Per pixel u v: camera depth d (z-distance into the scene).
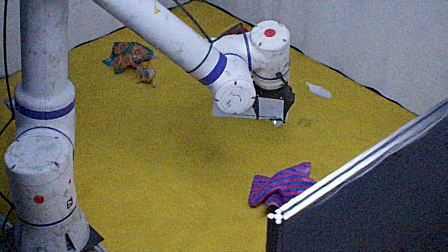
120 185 2.106
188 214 2.010
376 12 2.349
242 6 2.869
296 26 2.683
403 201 1.079
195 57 1.651
